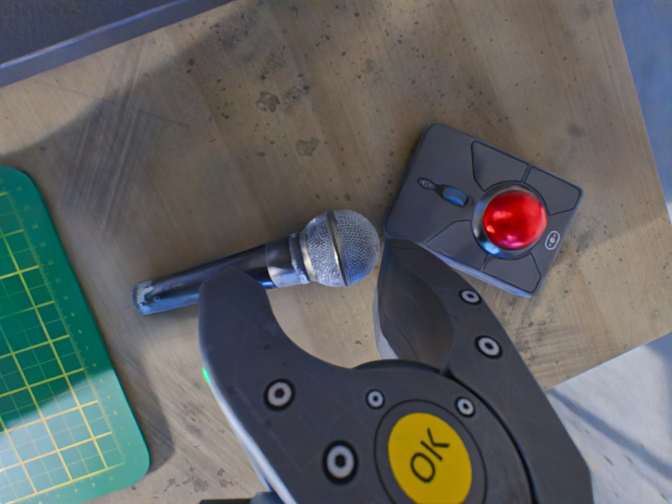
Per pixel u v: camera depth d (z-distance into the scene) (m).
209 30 0.186
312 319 0.209
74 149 0.185
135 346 0.199
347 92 0.197
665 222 0.228
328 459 0.061
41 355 0.191
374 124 0.201
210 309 0.099
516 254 0.190
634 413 0.712
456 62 0.202
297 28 0.191
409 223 0.191
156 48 0.184
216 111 0.191
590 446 0.934
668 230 0.229
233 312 0.096
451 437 0.065
